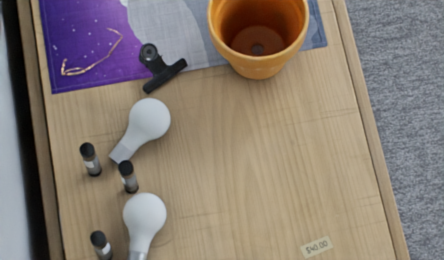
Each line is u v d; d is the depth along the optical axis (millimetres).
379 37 2491
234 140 1593
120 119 1603
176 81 1627
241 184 1568
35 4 1672
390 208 1583
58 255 1551
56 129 1596
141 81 1626
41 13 1664
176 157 1582
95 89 1620
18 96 1743
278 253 1531
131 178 1502
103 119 1603
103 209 1552
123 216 1511
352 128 1602
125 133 1566
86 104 1611
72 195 1559
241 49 1634
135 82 1625
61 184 1565
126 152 1556
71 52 1641
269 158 1583
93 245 1450
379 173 1602
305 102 1617
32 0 1674
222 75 1631
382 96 2437
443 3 2526
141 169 1575
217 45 1519
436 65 2467
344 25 1692
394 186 2359
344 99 1619
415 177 2367
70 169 1573
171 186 1566
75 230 1540
